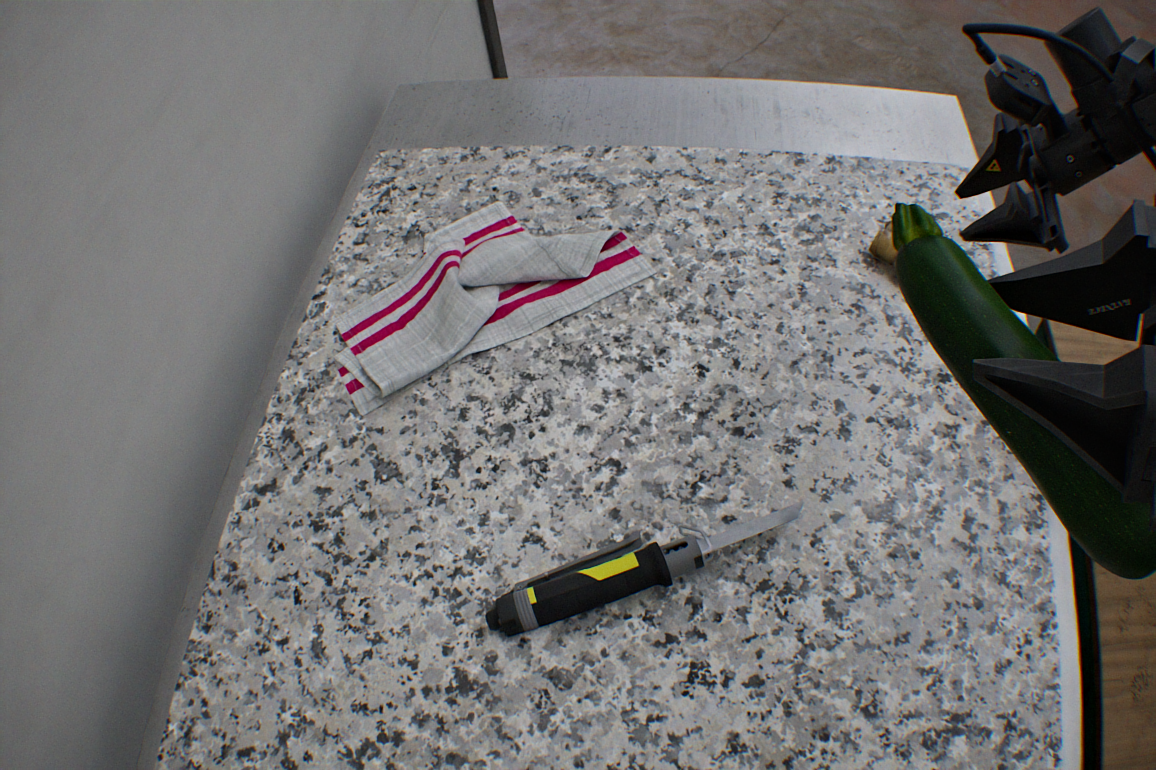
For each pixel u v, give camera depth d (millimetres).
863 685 478
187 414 636
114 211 522
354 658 535
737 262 709
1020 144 579
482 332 695
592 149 827
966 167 753
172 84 570
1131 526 258
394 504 607
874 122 811
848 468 575
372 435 648
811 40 2390
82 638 490
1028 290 298
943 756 437
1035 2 2505
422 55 1114
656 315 684
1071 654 458
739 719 479
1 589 411
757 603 525
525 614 516
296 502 618
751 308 676
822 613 513
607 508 584
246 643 549
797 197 750
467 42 1312
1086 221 1799
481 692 512
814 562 536
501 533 582
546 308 694
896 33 2388
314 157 831
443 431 642
